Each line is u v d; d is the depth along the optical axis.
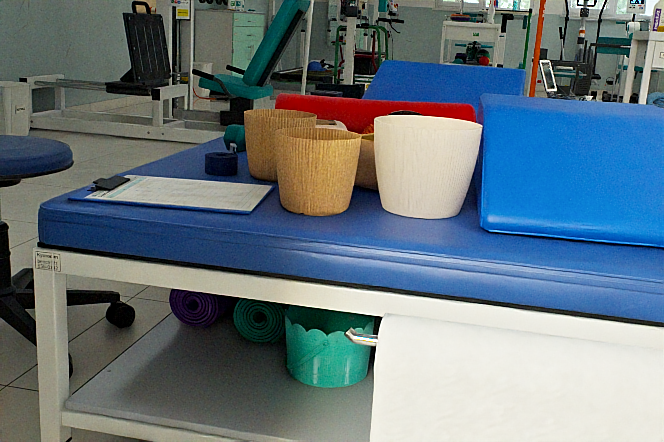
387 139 1.324
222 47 7.932
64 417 1.411
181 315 1.762
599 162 1.384
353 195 1.499
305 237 1.225
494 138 1.449
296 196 1.311
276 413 1.412
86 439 1.521
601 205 1.282
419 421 1.098
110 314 2.059
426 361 1.076
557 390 1.042
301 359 1.511
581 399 1.037
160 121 5.006
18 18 5.127
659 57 2.920
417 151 1.297
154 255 1.283
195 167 1.675
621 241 1.241
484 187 1.333
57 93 5.547
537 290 1.154
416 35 11.374
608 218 1.255
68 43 5.737
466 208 1.448
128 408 1.399
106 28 6.249
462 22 6.619
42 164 1.736
